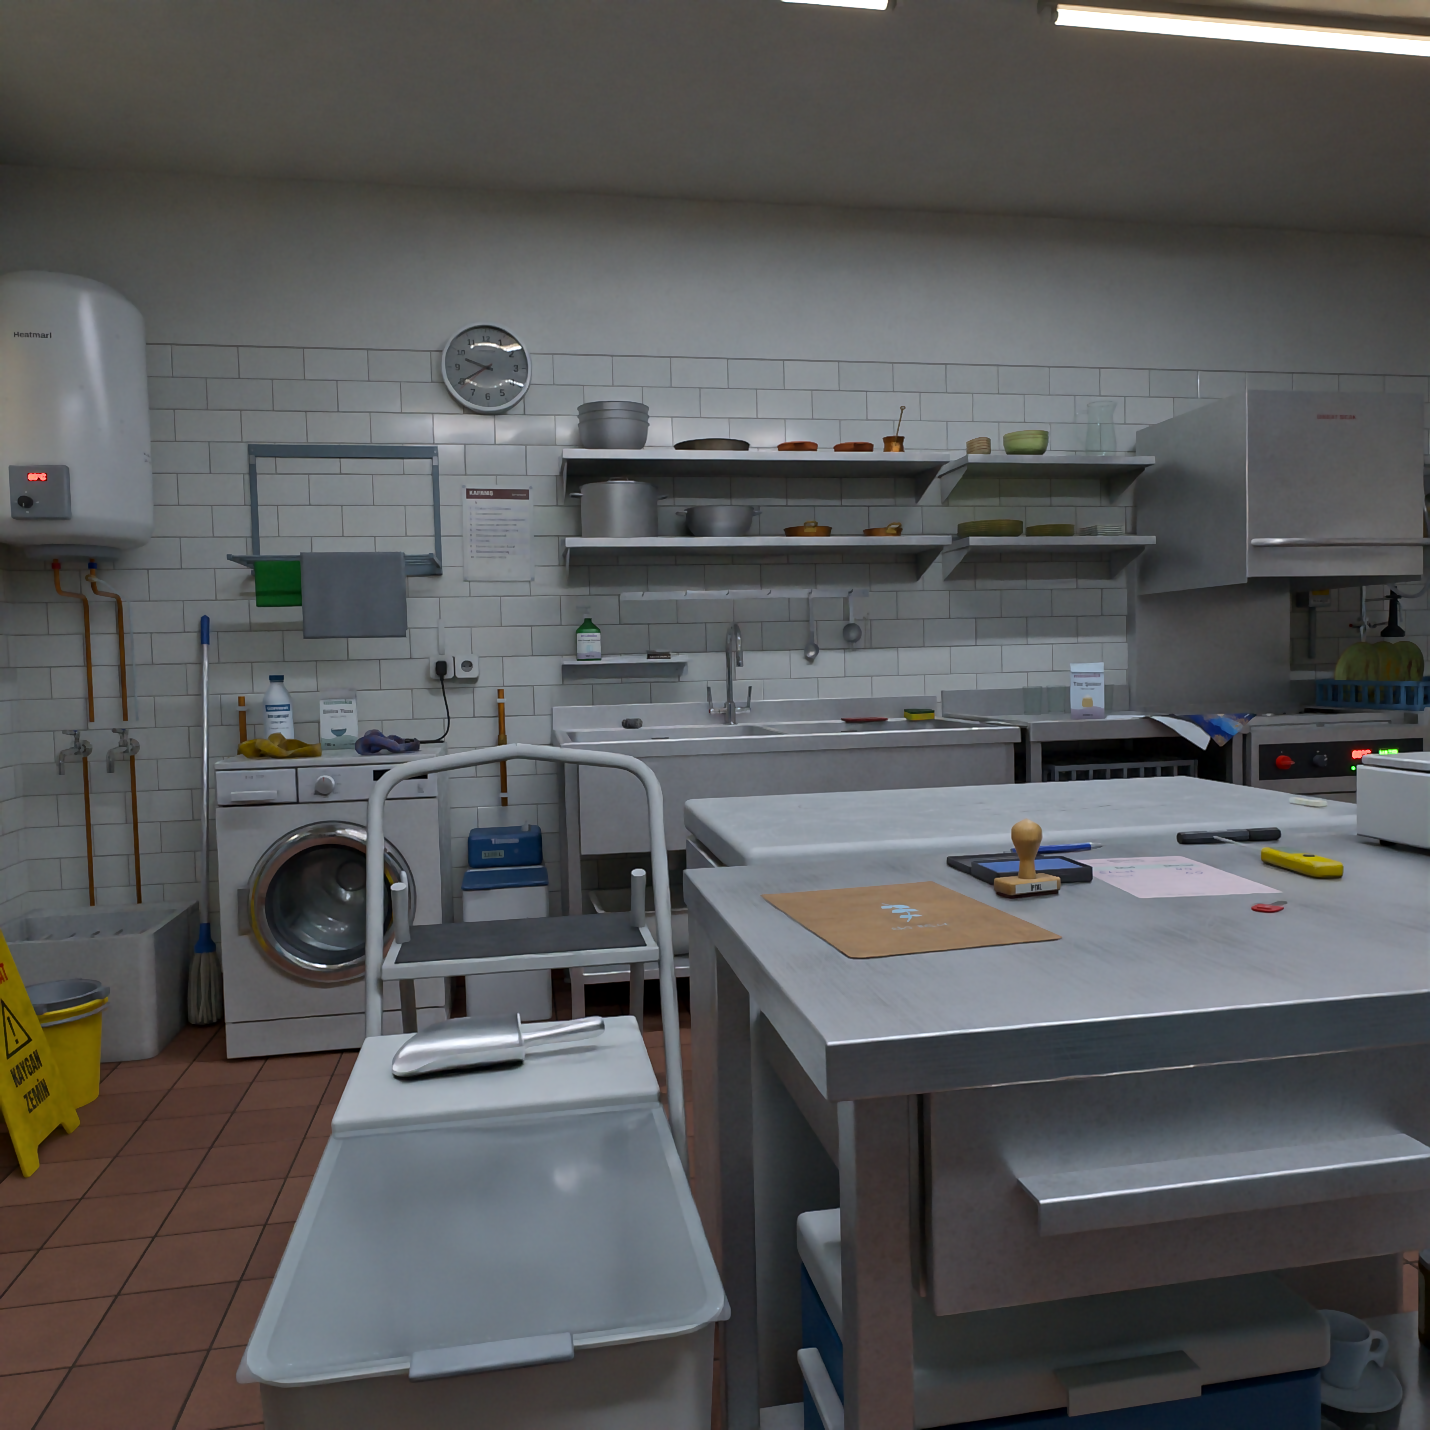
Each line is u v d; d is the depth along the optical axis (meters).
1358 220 4.190
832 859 1.466
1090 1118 0.758
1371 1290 1.644
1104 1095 0.759
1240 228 4.232
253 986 3.115
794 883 1.217
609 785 3.186
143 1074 3.050
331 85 3.044
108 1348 1.810
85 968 3.118
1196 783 2.037
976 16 2.790
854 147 3.490
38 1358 1.788
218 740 3.642
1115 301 4.151
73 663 3.553
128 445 3.254
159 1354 1.792
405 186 3.679
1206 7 2.766
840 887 1.190
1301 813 1.638
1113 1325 0.982
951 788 2.053
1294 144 3.544
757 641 3.955
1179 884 1.160
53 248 3.496
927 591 4.062
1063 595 4.159
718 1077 1.270
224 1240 2.146
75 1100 2.813
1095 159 3.617
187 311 3.574
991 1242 0.749
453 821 3.788
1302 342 4.299
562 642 3.830
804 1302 1.167
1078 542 3.864
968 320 4.051
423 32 2.801
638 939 1.623
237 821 3.089
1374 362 4.359
